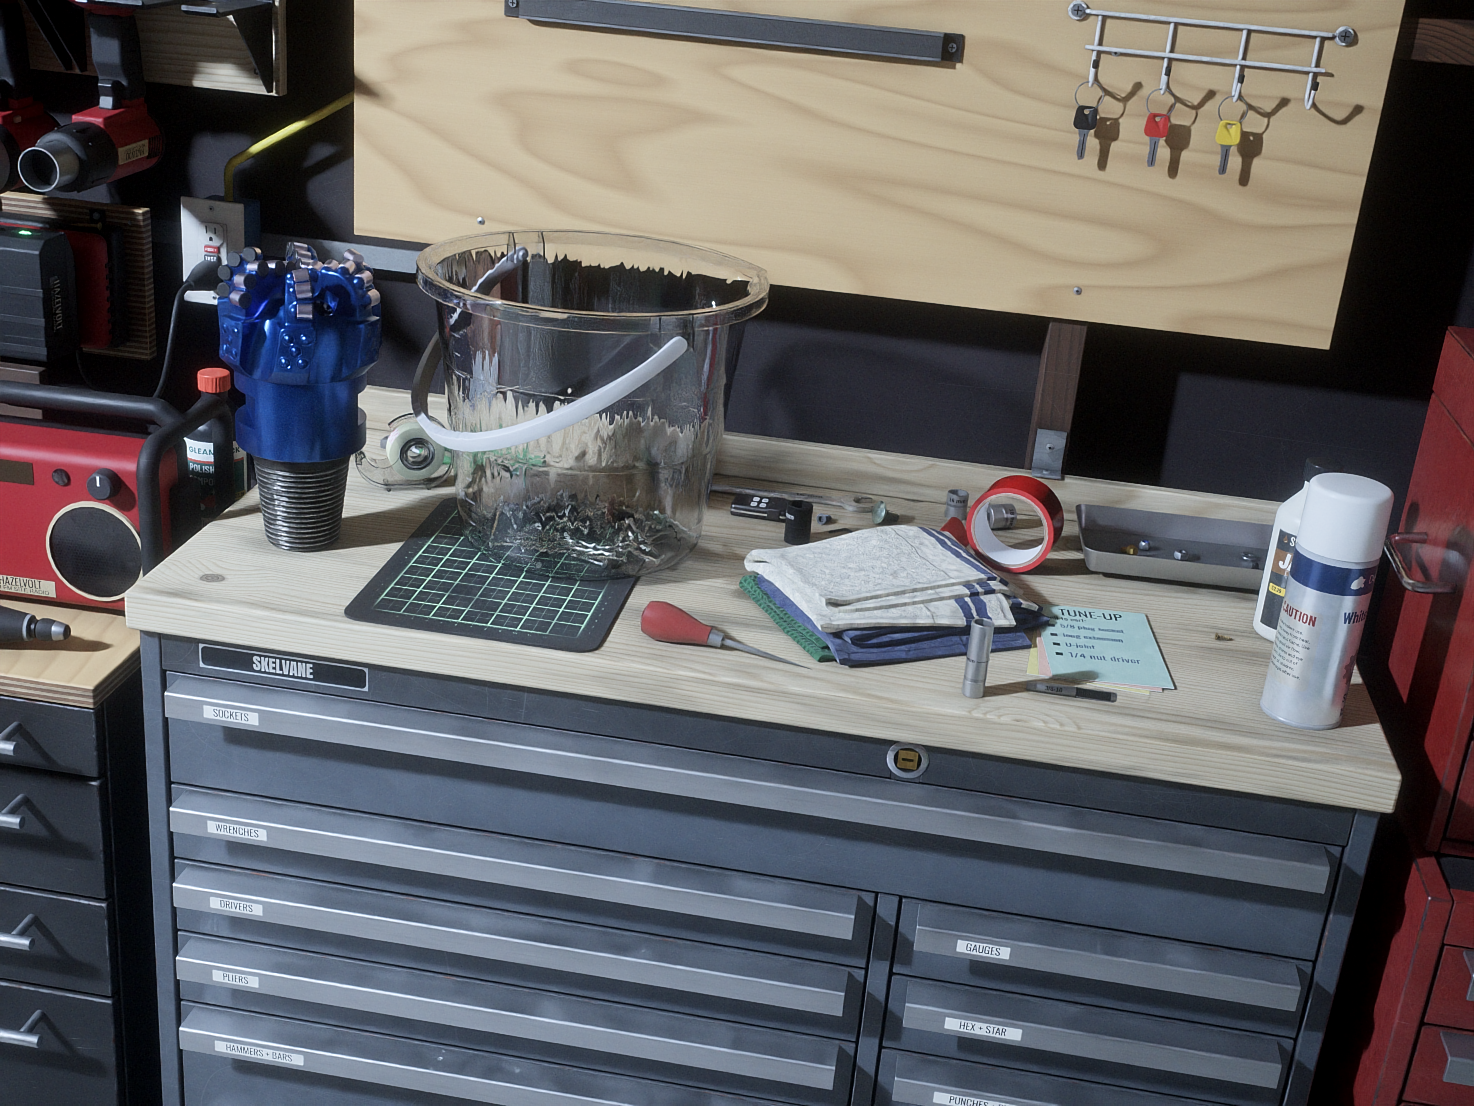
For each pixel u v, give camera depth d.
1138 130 1.687
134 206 1.884
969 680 1.428
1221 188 1.694
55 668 1.583
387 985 1.582
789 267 1.787
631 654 1.455
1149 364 1.868
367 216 1.837
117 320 1.887
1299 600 1.403
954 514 1.803
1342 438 1.865
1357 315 1.817
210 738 1.543
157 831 1.586
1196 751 1.387
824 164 1.744
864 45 1.685
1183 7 1.640
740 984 1.510
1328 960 1.450
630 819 1.507
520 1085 1.589
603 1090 1.592
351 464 1.812
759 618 1.542
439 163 1.805
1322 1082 1.621
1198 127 1.677
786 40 1.694
